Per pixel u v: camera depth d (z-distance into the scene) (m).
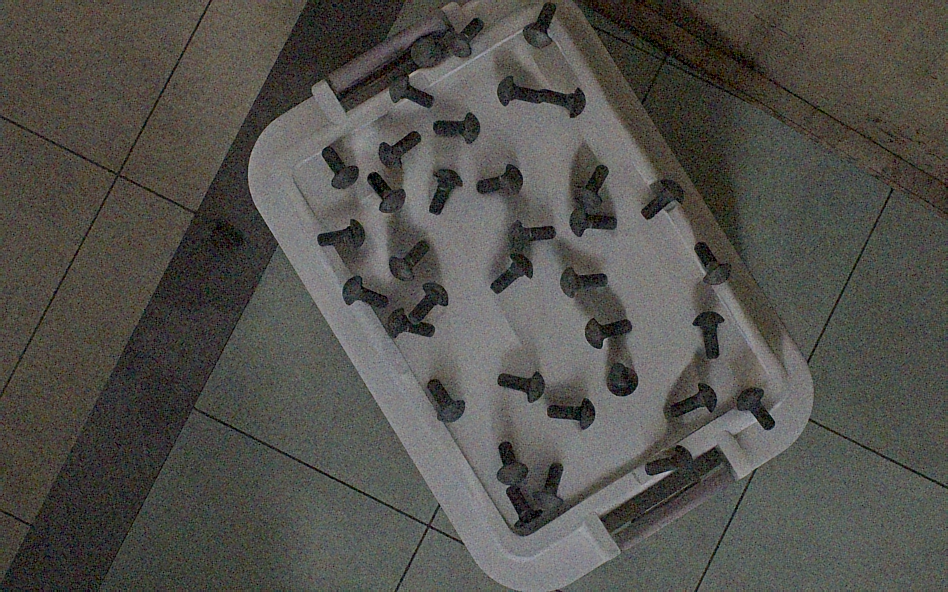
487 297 2.316
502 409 2.302
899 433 2.635
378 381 2.342
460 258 2.321
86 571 2.622
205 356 2.652
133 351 2.653
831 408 2.639
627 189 2.327
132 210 2.672
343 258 2.320
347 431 2.639
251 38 2.697
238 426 2.641
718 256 2.356
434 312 2.314
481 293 2.316
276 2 2.702
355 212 2.327
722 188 2.672
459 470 2.289
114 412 2.645
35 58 2.695
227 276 2.663
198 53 2.695
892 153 2.633
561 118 2.338
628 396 2.303
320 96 2.335
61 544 2.626
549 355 2.308
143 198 2.674
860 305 2.654
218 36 2.697
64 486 2.634
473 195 2.329
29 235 2.669
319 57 2.695
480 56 2.345
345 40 2.697
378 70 2.363
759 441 2.332
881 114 2.516
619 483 2.284
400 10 2.700
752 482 2.629
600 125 2.336
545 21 2.329
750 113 2.682
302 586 2.618
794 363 2.342
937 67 2.249
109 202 2.674
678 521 2.624
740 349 2.307
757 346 2.301
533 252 2.321
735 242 2.664
